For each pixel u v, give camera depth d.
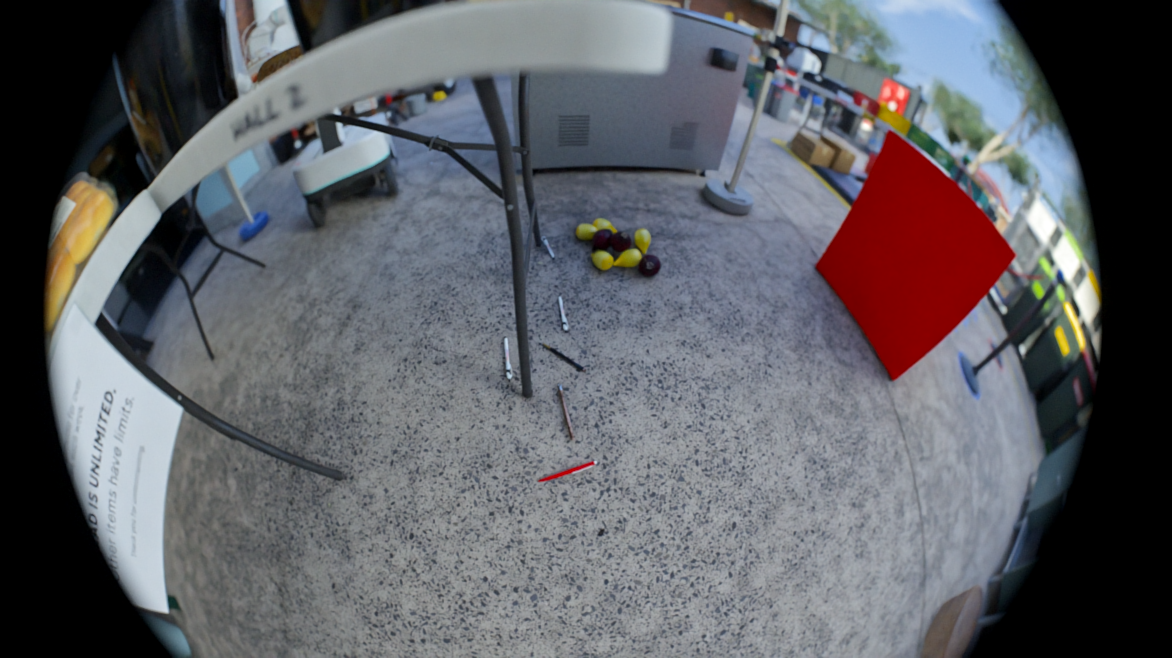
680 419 0.706
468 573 0.467
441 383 0.750
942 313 0.491
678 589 0.449
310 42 0.134
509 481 0.608
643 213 1.243
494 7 0.106
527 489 0.599
